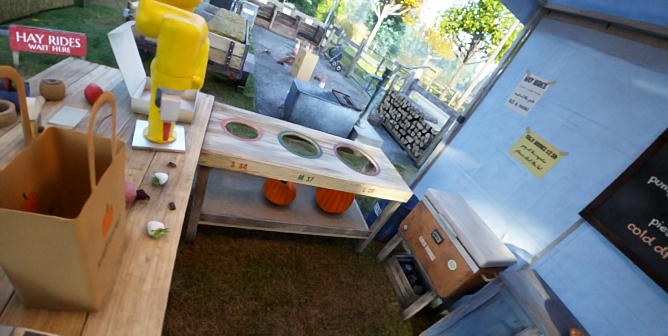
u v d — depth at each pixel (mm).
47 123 747
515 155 1664
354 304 1613
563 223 1337
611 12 1245
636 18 1136
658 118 1029
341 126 3359
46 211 443
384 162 1869
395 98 5058
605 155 1215
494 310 1188
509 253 1454
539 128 1555
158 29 462
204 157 1103
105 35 3135
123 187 511
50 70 960
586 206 1222
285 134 1563
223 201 1512
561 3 1517
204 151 1086
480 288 1569
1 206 314
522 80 1705
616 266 1079
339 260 1855
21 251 317
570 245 1282
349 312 1551
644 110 1084
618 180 1116
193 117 1175
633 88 1136
